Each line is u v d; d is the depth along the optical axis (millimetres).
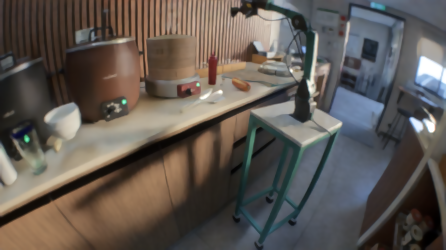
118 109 611
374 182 1534
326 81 2803
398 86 1983
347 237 1038
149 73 843
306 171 1727
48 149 443
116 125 618
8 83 257
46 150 437
